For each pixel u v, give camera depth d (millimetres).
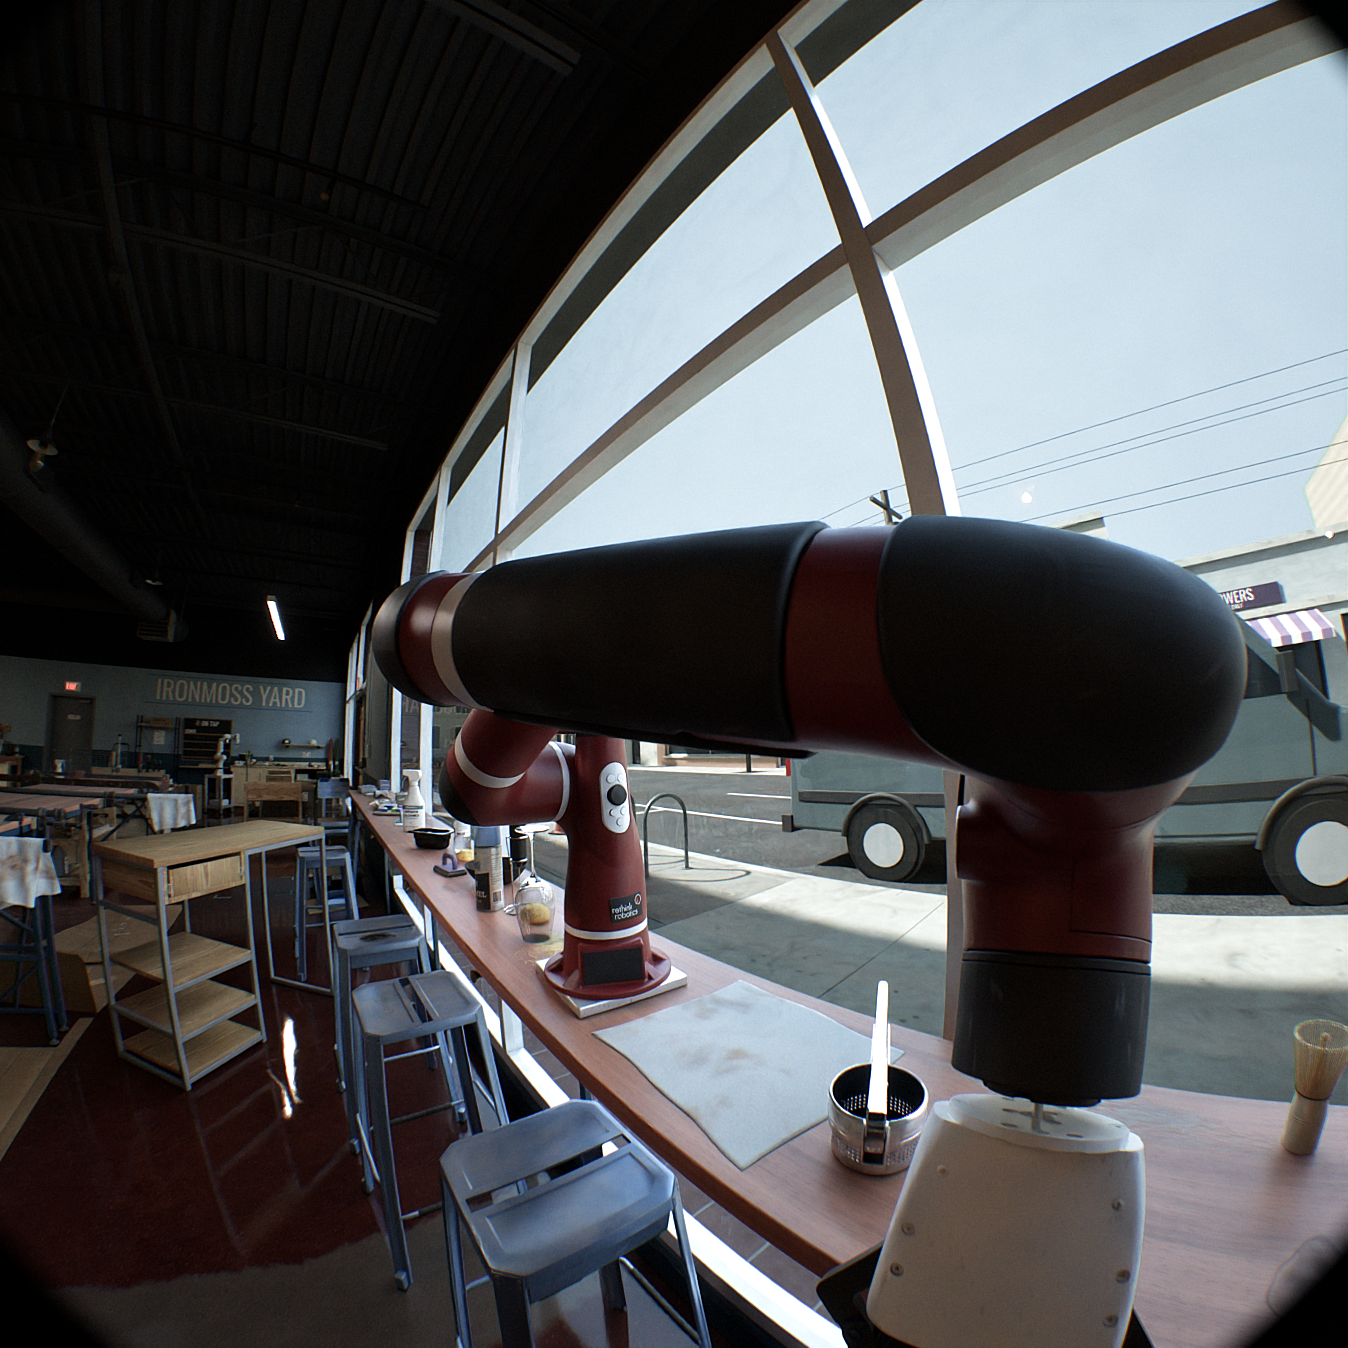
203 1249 574
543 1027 572
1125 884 142
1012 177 515
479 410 2684
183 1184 748
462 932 899
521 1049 1631
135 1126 873
